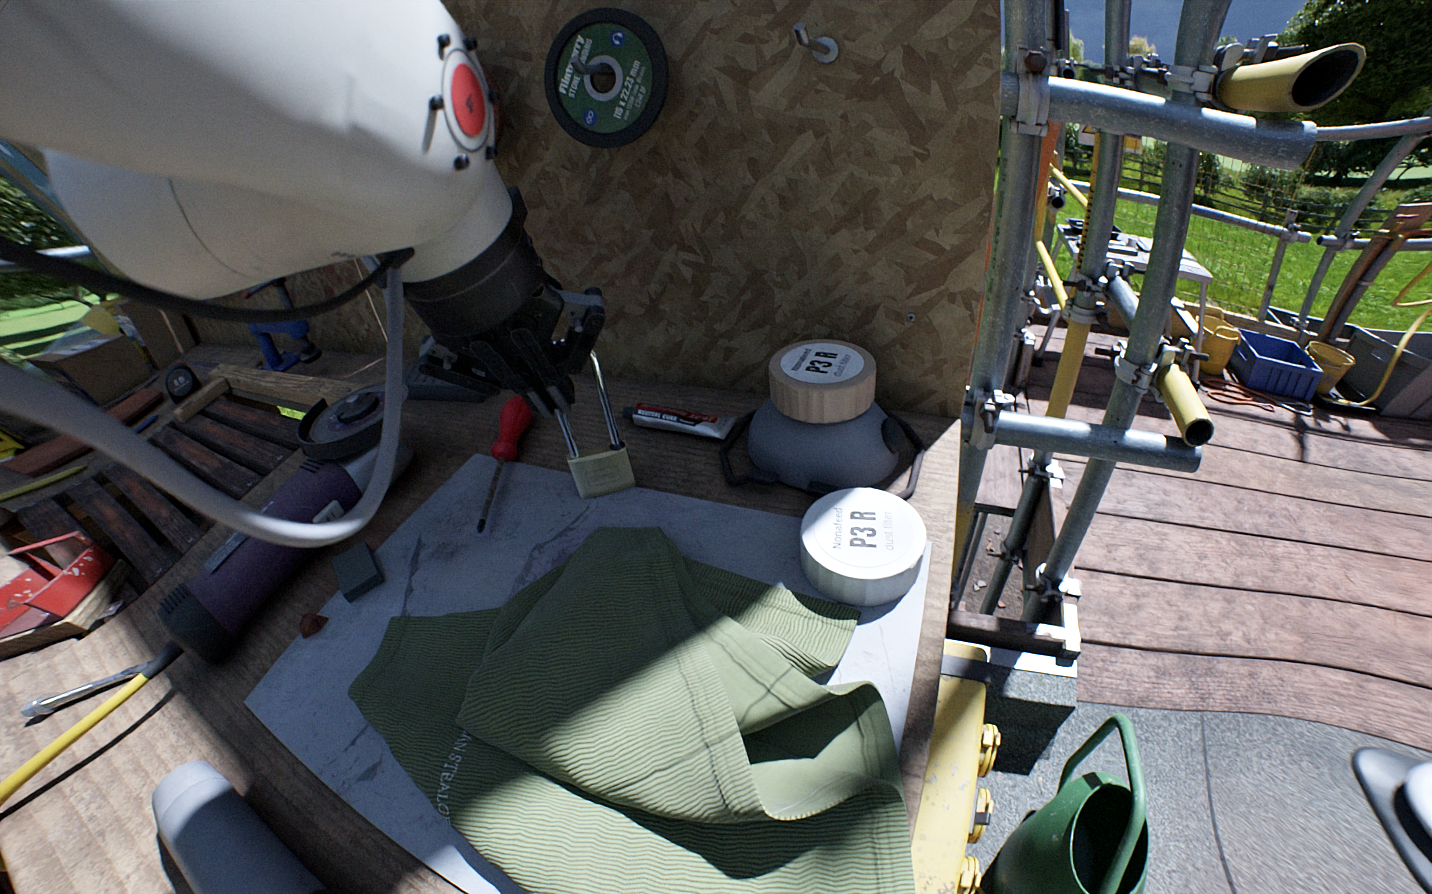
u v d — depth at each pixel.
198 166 0.058
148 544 0.440
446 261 0.226
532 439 0.536
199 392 0.732
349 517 0.130
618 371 0.619
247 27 0.054
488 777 0.244
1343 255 11.155
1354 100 31.615
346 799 0.242
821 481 0.424
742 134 0.411
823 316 0.488
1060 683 0.880
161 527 0.465
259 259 0.118
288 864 0.185
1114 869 0.469
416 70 0.096
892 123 0.367
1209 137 0.382
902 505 0.368
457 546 0.415
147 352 0.978
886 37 0.329
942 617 0.329
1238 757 0.756
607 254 0.527
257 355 0.889
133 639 0.332
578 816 0.232
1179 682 0.942
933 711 0.280
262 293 0.819
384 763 0.265
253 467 0.583
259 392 0.722
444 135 0.113
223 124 0.057
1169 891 0.616
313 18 0.063
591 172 0.476
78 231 1.067
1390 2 26.135
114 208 0.097
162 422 0.717
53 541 0.351
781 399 0.415
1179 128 0.393
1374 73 26.999
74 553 0.436
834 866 0.214
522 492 0.464
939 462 0.450
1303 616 0.958
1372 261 1.489
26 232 21.376
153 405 0.798
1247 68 0.382
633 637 0.309
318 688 0.306
